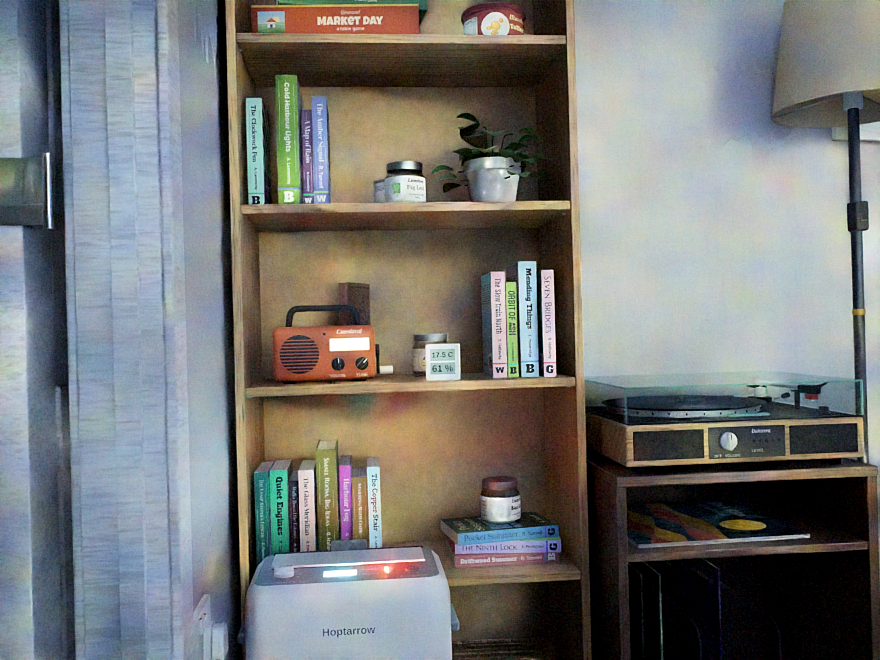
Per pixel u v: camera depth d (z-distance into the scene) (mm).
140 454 1009
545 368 1569
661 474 1421
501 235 1798
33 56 1073
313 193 1538
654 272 1855
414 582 1270
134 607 1007
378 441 1772
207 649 1179
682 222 1861
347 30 1519
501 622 1795
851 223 1719
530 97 1806
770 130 1882
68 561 1174
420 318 1781
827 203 1893
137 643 1007
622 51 1850
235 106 1475
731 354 1871
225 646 1201
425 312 1782
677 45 1862
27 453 1017
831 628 1577
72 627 1184
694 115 1865
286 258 1755
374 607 1253
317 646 1245
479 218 1627
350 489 1561
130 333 1008
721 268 1869
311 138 1538
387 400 1774
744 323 1874
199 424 1244
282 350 1551
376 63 1619
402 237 1778
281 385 1521
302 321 1758
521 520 1656
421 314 1781
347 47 1524
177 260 1054
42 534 1060
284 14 1514
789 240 1885
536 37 1531
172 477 1030
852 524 1501
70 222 1020
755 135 1878
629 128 1851
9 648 1013
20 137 1019
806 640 1668
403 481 1776
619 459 1452
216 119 1472
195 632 1130
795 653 1712
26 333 1021
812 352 1888
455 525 1628
